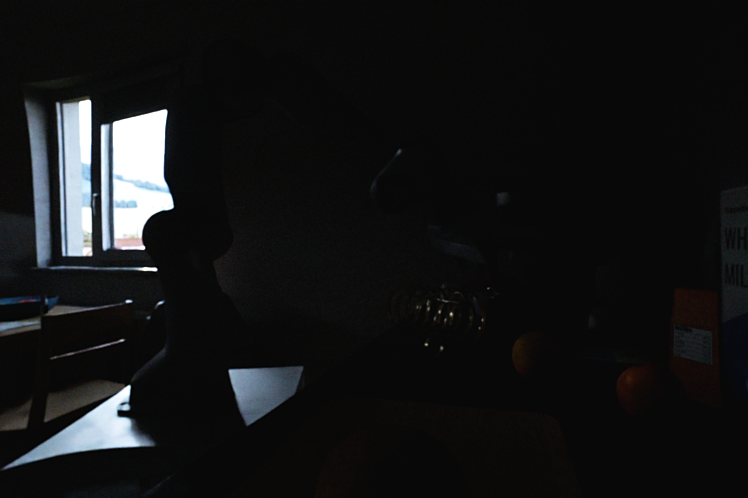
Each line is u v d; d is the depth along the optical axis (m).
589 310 0.685
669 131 0.905
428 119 1.586
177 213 0.673
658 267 1.015
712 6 0.766
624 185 1.352
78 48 2.319
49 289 2.473
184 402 0.719
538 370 0.451
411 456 0.198
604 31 0.823
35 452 0.598
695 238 0.778
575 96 1.246
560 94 1.417
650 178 1.067
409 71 1.609
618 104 1.316
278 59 0.764
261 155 1.866
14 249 2.582
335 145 1.731
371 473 0.189
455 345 0.657
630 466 0.290
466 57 1.529
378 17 1.650
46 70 2.418
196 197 0.784
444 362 0.569
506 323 0.818
